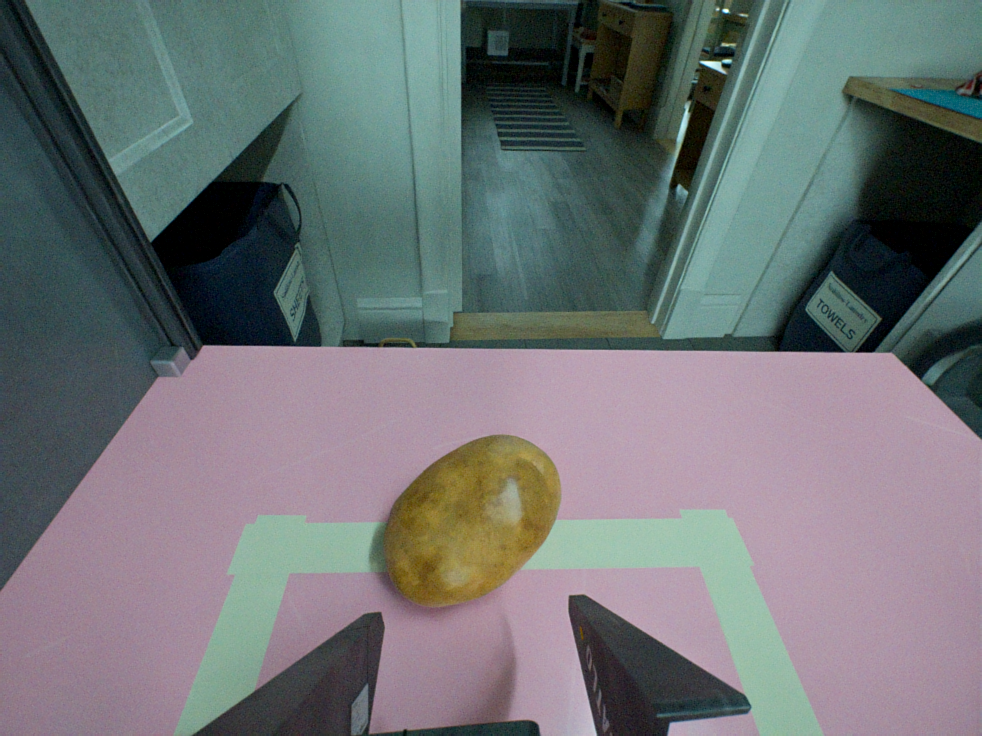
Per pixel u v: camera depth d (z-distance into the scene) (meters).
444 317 1.651
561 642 0.231
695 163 2.875
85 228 0.292
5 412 0.243
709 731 0.206
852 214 1.480
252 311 1.039
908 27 1.153
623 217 2.608
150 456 0.306
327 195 1.352
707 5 3.149
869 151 1.342
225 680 0.215
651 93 3.726
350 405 0.345
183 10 0.642
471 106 4.328
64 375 0.278
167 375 0.359
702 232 1.500
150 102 0.580
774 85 1.212
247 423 0.330
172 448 0.312
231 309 1.003
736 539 0.275
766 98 1.233
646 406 0.354
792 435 0.336
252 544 0.263
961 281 1.003
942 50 1.192
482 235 2.394
